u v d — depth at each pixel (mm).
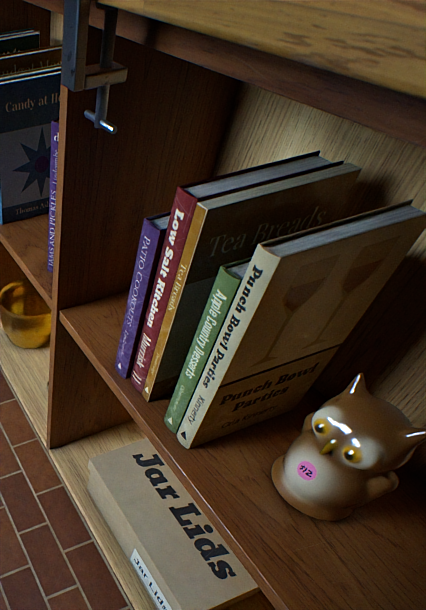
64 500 1032
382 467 368
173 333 475
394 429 359
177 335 480
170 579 683
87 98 477
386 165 412
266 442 511
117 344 631
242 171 405
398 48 161
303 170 404
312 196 400
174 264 429
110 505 814
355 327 486
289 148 494
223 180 401
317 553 428
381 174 418
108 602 883
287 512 456
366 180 432
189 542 718
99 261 645
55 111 749
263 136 518
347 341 500
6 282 1270
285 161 415
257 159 535
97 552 949
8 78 709
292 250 331
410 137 206
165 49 326
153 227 431
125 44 452
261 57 260
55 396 847
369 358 482
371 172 425
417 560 418
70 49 331
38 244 812
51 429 926
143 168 561
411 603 395
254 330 378
